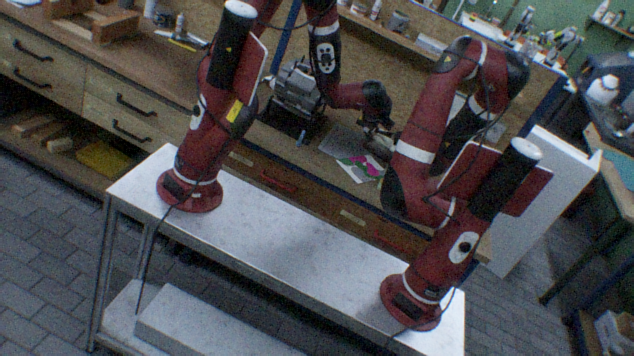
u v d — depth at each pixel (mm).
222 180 1576
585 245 4059
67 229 2214
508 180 1130
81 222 2277
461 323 1456
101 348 1836
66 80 2011
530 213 2953
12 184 2301
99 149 2488
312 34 1317
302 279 1356
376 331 1315
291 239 1472
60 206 2306
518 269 3371
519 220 3004
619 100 4858
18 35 1979
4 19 1969
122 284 2094
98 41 1909
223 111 1284
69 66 1971
